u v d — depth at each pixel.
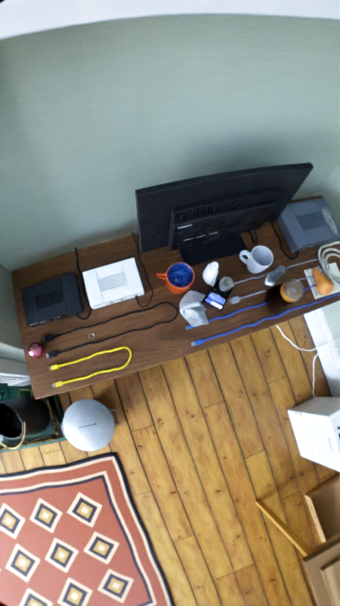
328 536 1.394
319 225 1.101
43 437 1.431
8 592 1.167
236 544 1.371
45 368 0.923
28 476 1.397
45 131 0.588
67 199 0.875
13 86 0.438
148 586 1.250
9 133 0.544
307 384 1.688
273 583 1.297
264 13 0.248
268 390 1.664
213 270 0.944
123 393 1.601
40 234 0.998
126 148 0.751
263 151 0.935
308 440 1.414
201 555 1.340
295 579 1.309
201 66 0.540
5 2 0.176
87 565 1.262
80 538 1.312
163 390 1.623
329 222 1.111
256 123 0.784
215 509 1.439
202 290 1.042
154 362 0.959
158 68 0.520
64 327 0.967
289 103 0.714
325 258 1.107
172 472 1.493
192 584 1.276
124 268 0.994
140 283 0.984
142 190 0.683
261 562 1.337
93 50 0.430
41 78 0.448
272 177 0.768
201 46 0.484
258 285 1.065
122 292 0.970
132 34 0.422
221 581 1.290
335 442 1.145
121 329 0.982
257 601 1.260
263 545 1.373
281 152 0.963
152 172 0.893
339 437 1.148
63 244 1.124
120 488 1.434
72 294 0.955
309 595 1.281
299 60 0.558
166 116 0.677
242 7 0.237
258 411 1.625
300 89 0.661
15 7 0.183
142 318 0.998
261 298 1.051
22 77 0.428
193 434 1.564
